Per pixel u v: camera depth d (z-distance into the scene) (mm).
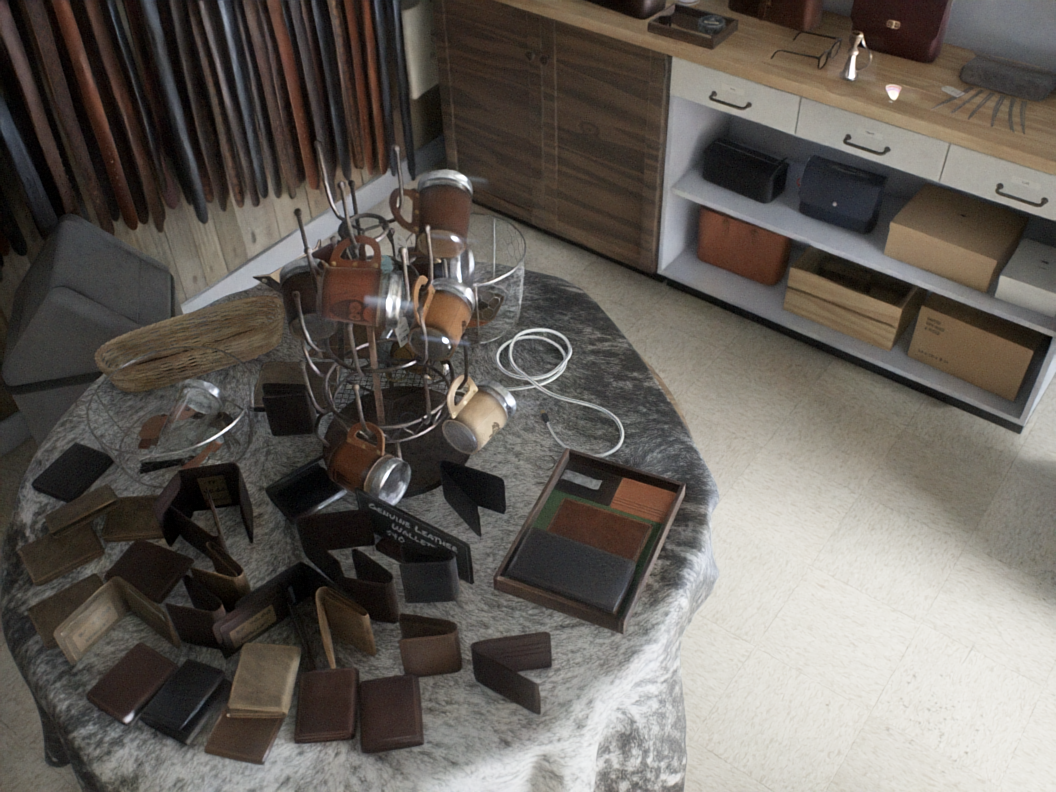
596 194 3518
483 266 2349
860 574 2784
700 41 2937
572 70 3274
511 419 2012
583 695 1584
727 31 2964
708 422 3191
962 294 2936
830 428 3166
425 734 1550
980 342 3039
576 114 3368
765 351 3417
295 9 3131
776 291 3466
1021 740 2443
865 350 3254
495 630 1676
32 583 1753
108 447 1818
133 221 2978
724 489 3000
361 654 1648
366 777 1502
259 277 2275
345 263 1599
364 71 3590
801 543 2859
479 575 1753
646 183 3348
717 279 3516
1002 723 2474
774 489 2998
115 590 1666
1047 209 2605
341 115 3467
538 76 3363
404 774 1504
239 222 3534
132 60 2791
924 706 2508
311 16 3235
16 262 2921
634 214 3466
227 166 3216
